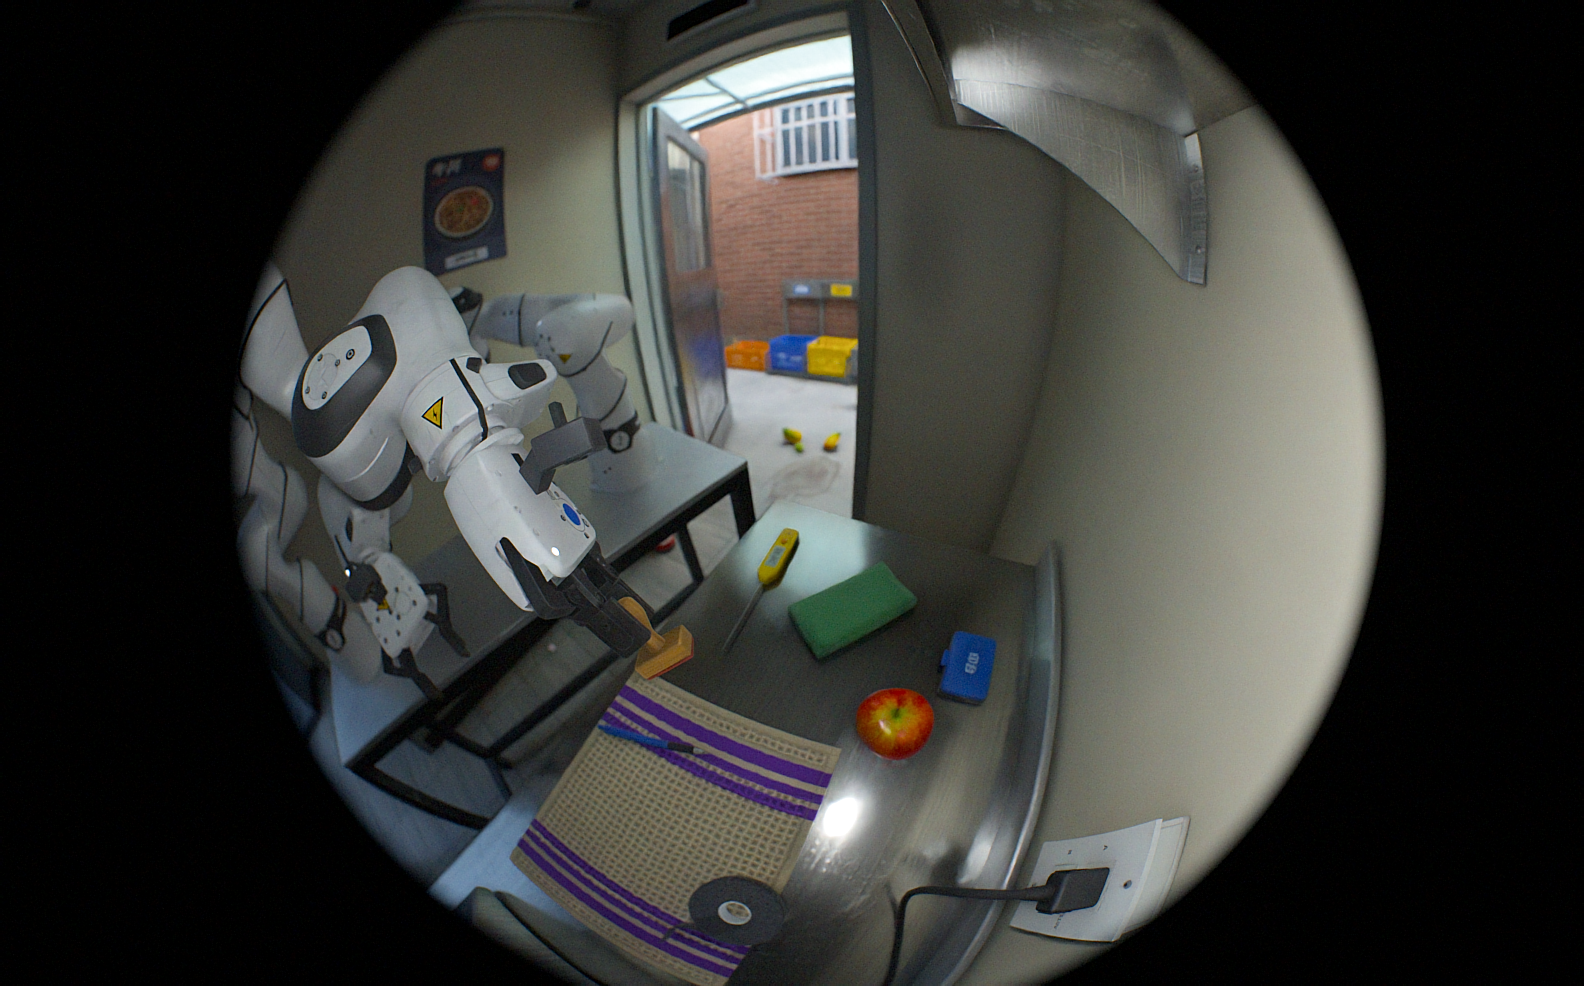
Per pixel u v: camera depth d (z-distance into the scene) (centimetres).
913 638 40.5
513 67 31.2
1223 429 12.3
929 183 65.7
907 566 51.0
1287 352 5.0
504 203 63.9
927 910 11.3
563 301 53.3
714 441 218.1
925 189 67.0
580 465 76.8
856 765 27.3
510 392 18.8
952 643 37.9
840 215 291.8
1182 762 5.9
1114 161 13.4
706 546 163.5
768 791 24.7
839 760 27.9
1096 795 11.2
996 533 104.6
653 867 15.3
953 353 86.5
